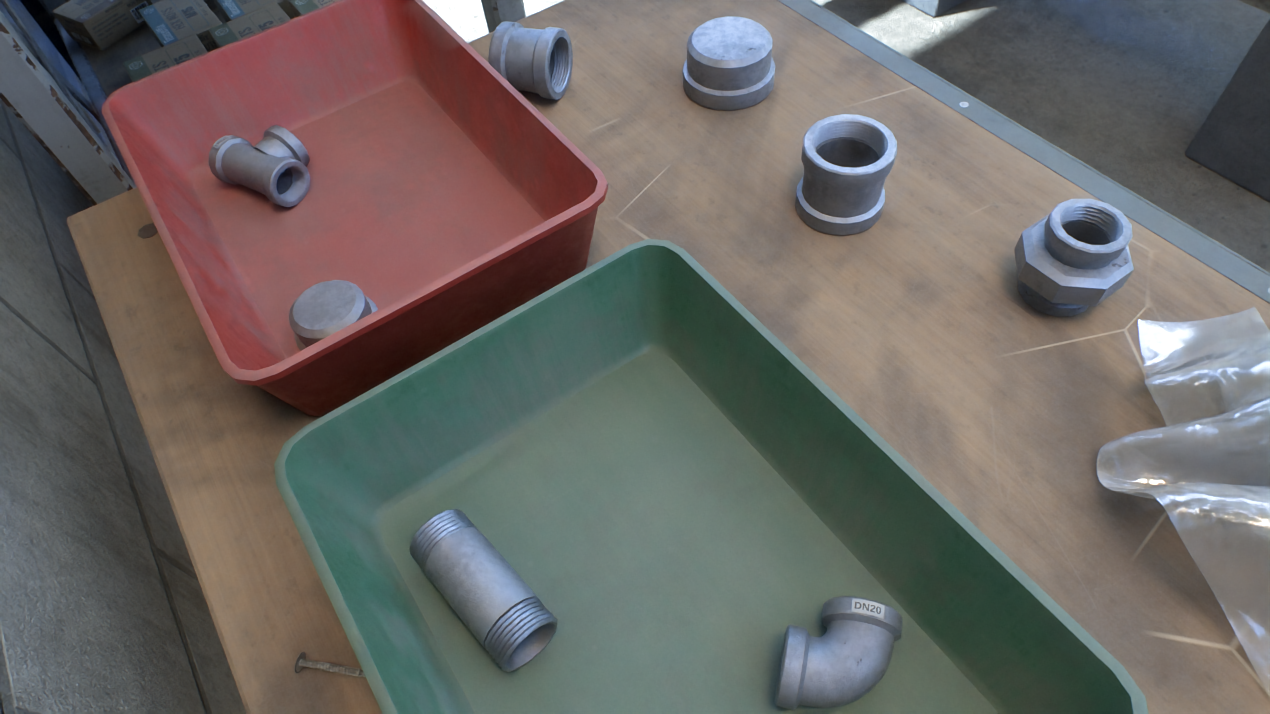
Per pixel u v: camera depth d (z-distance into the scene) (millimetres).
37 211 896
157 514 698
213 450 472
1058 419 442
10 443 522
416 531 427
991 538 405
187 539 439
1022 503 415
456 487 441
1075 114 1807
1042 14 2038
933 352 475
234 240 571
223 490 455
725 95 610
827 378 469
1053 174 554
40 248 827
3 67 598
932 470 430
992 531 408
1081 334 474
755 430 439
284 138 584
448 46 588
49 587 465
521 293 499
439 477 445
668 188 575
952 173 562
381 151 617
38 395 607
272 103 626
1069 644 308
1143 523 404
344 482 411
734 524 416
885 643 349
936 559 354
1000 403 451
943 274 509
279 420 481
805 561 401
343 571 353
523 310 420
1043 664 324
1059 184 548
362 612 340
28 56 607
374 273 541
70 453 601
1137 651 369
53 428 598
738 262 528
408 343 466
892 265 517
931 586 364
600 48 683
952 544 341
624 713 366
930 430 444
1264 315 473
